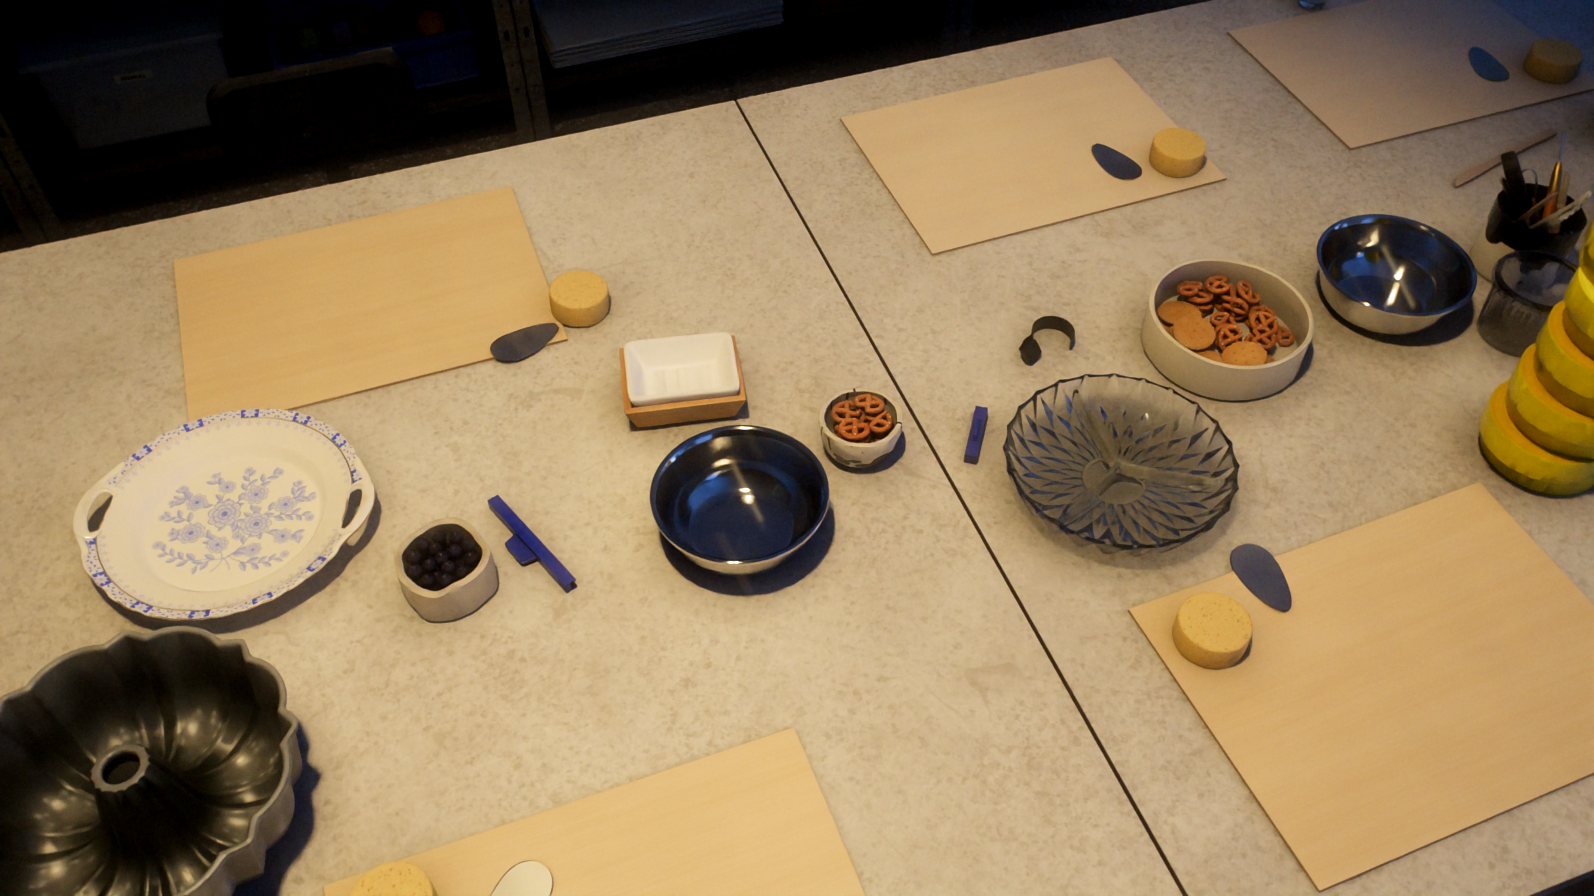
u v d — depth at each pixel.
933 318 1.505
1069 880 1.072
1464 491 1.326
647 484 1.346
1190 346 1.433
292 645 1.222
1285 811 1.106
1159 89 1.798
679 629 1.232
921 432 1.404
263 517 1.309
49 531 1.310
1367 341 1.478
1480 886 1.068
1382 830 1.095
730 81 3.183
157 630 1.119
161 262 1.573
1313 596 1.248
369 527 1.311
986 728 1.163
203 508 1.317
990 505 1.327
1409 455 1.368
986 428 1.394
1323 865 1.075
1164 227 1.608
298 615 1.243
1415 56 1.840
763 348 1.474
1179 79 1.813
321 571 1.277
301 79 1.947
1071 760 1.142
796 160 1.698
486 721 1.169
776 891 1.063
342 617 1.242
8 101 2.813
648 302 1.524
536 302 1.519
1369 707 1.170
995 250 1.581
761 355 1.467
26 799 1.098
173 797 1.059
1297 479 1.347
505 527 1.311
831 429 1.372
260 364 1.455
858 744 1.153
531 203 1.643
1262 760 1.137
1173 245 1.586
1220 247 1.583
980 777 1.132
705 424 1.400
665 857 1.082
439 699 1.184
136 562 1.258
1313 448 1.374
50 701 1.101
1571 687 1.183
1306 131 1.734
